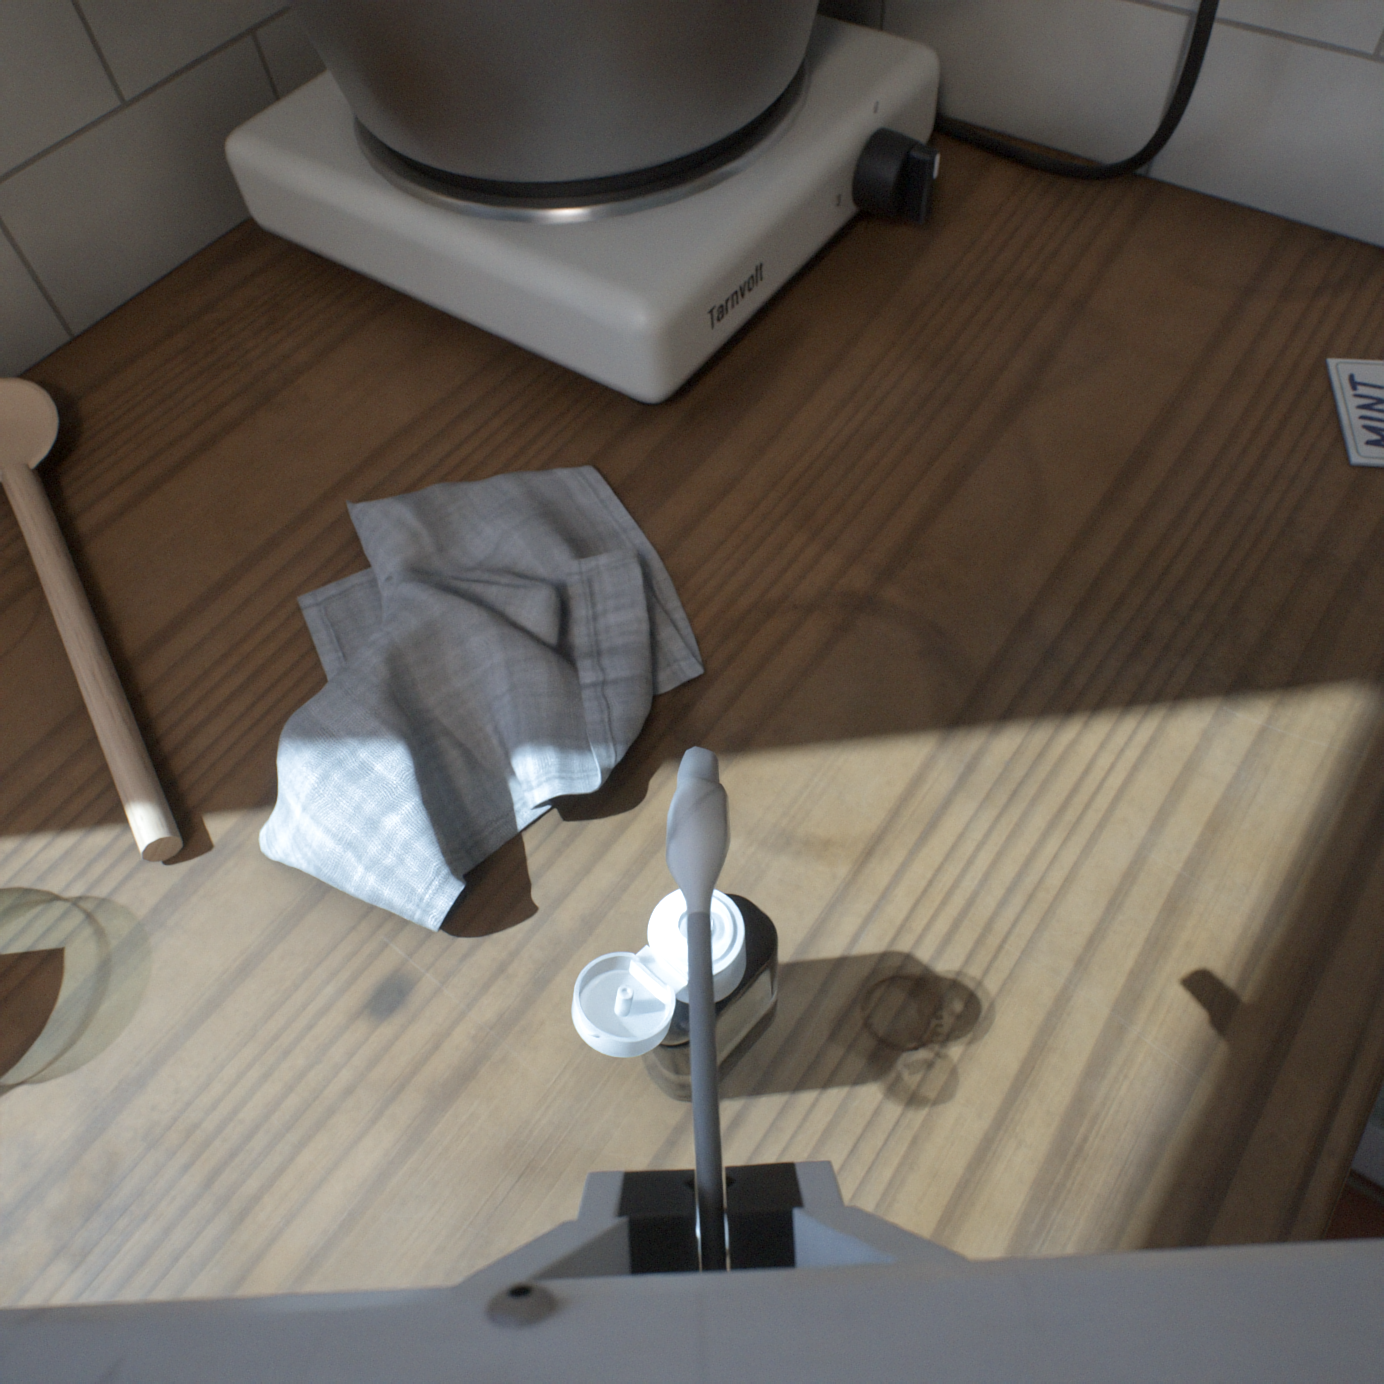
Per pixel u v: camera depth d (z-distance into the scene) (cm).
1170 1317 9.2
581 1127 31.3
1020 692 38.3
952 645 39.6
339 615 41.9
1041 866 34.7
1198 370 46.5
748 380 48.0
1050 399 46.1
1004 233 52.5
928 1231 29.2
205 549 44.5
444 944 34.5
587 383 48.5
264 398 49.3
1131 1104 30.7
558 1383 8.8
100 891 36.3
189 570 43.9
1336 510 41.9
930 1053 31.8
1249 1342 8.8
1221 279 49.7
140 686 40.9
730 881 35.1
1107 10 49.9
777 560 42.3
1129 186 53.9
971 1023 32.2
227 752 39.0
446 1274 29.4
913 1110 30.9
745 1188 14.3
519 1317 9.6
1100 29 50.7
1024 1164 30.0
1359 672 37.9
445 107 40.9
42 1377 9.2
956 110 57.6
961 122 57.9
